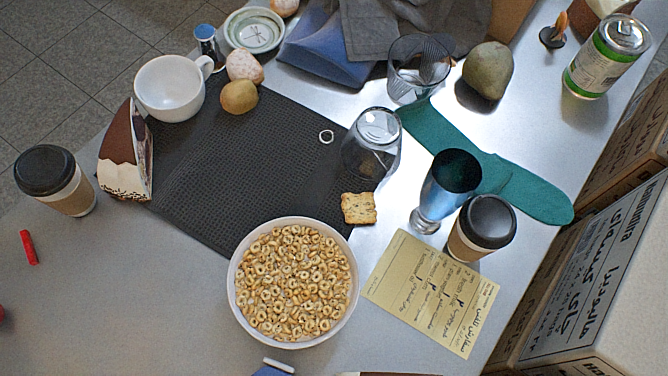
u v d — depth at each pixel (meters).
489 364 0.840
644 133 0.822
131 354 0.554
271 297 0.534
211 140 0.678
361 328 0.578
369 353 0.566
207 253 0.610
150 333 0.565
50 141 1.626
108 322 0.568
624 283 0.578
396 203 0.651
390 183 0.664
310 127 0.695
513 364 0.757
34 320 0.565
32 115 1.667
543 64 0.769
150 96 0.674
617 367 0.537
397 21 0.762
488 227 0.529
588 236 0.808
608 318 0.559
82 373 0.543
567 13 0.818
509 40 0.775
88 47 1.807
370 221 0.629
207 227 0.622
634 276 0.581
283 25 0.750
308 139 0.686
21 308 0.571
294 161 0.669
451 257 0.621
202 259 0.606
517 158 0.690
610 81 0.699
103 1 1.910
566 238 0.916
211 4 1.927
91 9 1.889
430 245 0.627
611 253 0.666
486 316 0.589
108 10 1.891
